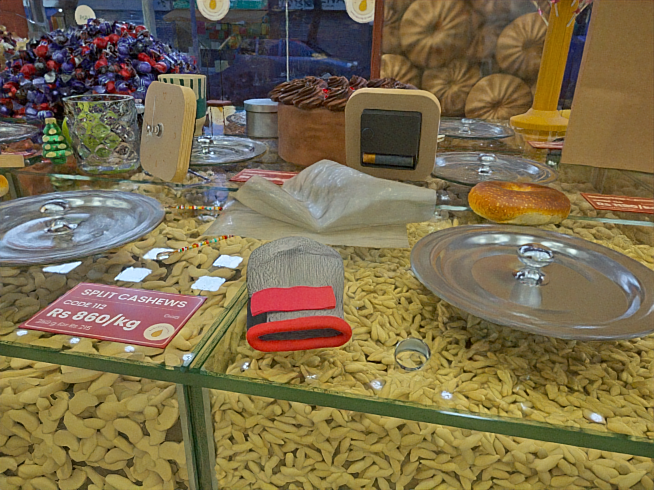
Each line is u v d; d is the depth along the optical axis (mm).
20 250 399
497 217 453
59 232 429
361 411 234
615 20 606
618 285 364
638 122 643
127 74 955
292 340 265
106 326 282
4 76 981
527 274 363
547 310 327
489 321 297
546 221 447
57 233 428
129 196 509
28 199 492
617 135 658
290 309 271
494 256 408
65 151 626
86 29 990
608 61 627
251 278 315
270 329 257
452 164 716
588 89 650
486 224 450
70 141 632
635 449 211
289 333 277
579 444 216
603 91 644
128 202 496
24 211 477
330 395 233
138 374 253
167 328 281
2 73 979
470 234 431
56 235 425
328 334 276
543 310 327
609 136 662
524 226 447
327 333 277
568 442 217
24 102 982
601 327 292
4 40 1133
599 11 608
